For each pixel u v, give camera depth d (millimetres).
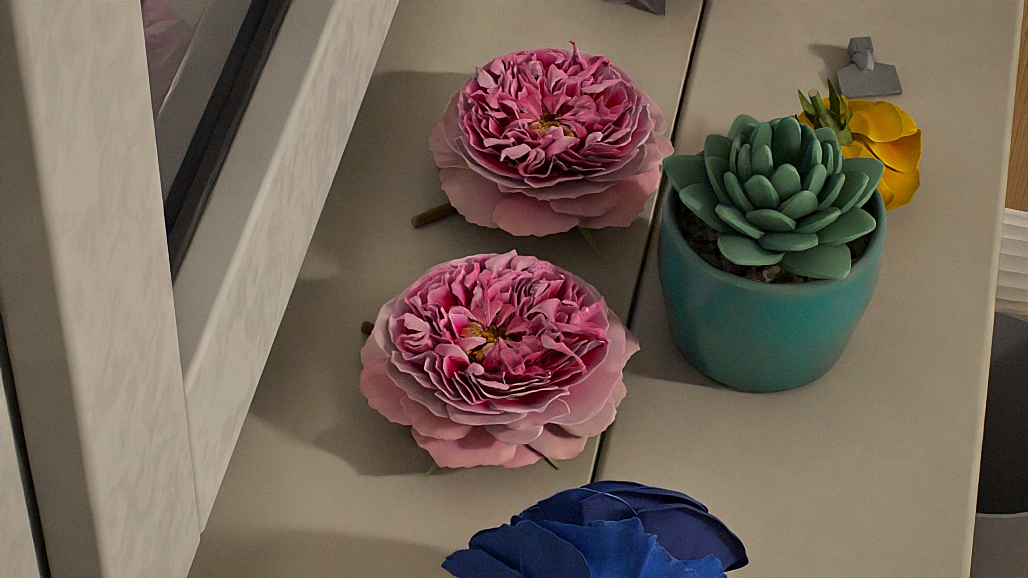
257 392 913
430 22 1061
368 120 1017
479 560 804
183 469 771
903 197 967
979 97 1036
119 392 682
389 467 890
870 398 919
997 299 1186
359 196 986
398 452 895
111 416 678
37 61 566
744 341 887
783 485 889
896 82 1036
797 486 889
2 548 601
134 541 726
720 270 872
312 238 969
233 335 808
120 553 712
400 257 963
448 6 1068
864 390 922
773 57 1050
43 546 711
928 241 977
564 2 1072
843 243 873
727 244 869
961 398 920
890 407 916
